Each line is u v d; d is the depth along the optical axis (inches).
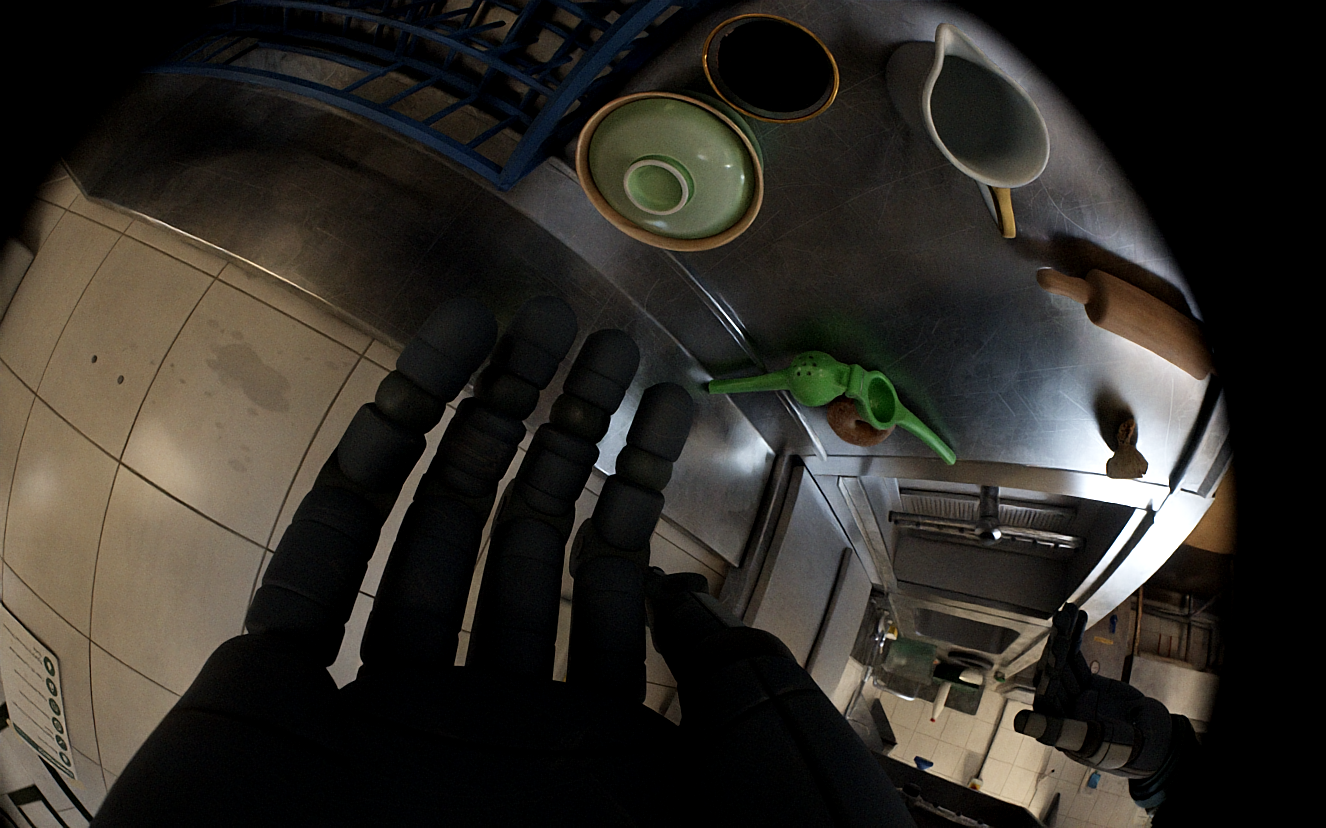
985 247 3.72
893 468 15.59
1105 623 17.43
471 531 2.67
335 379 10.50
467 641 14.50
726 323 12.61
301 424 10.11
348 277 8.49
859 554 28.38
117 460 5.76
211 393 7.91
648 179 5.78
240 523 9.27
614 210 7.69
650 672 20.40
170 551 7.63
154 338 5.81
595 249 12.07
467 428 2.56
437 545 2.39
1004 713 41.60
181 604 7.97
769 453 20.81
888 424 10.97
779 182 6.27
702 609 2.87
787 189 6.36
